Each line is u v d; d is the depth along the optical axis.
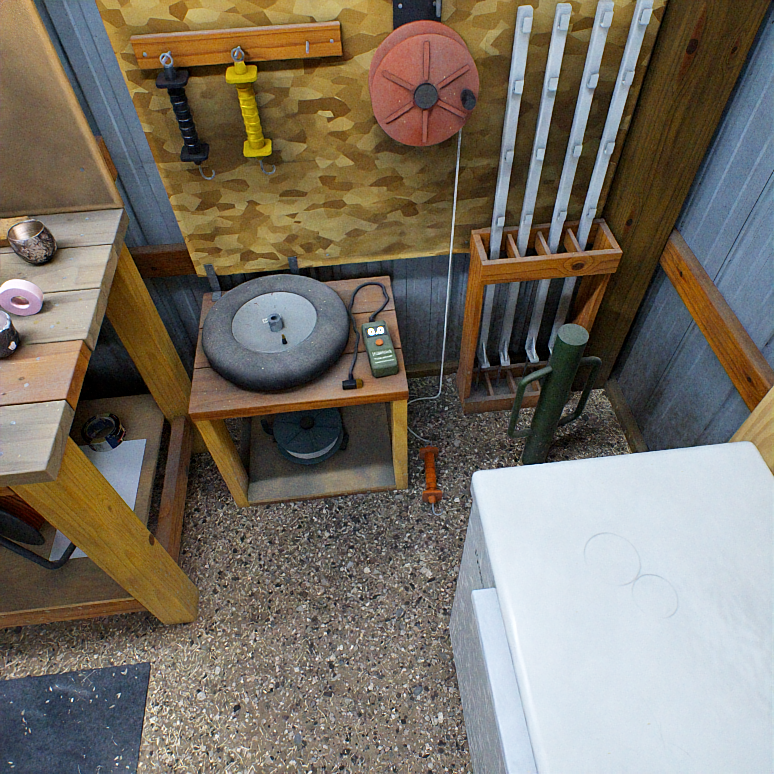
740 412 1.409
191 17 1.141
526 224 1.555
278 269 1.654
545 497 0.901
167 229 1.579
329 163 1.416
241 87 1.182
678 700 0.724
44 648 1.585
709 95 1.262
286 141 1.360
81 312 1.097
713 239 1.445
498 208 1.507
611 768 0.682
